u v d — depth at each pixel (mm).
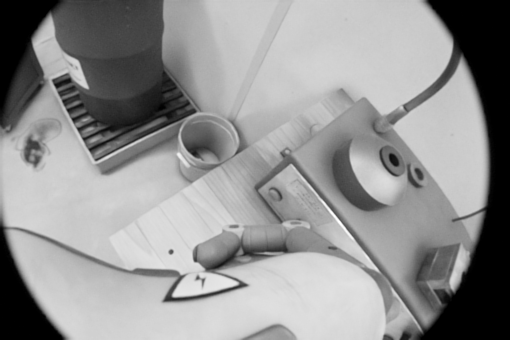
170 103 1472
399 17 432
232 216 375
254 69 860
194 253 103
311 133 517
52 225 979
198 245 105
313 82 701
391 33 465
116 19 644
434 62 426
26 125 1111
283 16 648
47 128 1151
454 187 519
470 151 448
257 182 389
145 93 1048
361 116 361
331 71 635
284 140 482
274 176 332
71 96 1140
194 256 103
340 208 268
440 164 526
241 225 129
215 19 868
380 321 50
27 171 1027
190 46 1099
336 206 269
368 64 546
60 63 1338
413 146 562
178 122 1283
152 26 781
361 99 384
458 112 435
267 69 814
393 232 281
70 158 1135
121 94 956
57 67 1319
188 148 1345
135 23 701
